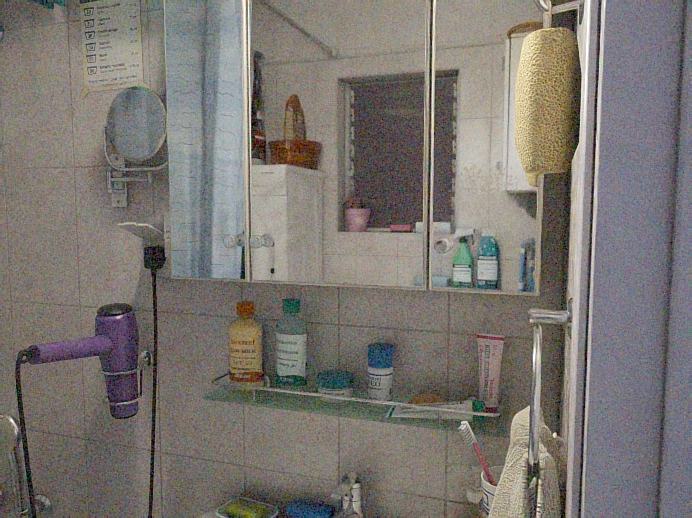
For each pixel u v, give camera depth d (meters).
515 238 0.768
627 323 0.414
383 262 0.833
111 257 1.185
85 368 1.234
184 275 0.949
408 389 0.995
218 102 0.900
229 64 0.888
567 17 0.862
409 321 0.984
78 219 1.205
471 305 0.947
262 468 1.109
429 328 0.974
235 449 1.124
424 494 1.002
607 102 0.407
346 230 0.847
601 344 0.422
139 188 1.147
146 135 1.046
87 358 1.230
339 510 1.061
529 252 0.764
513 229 0.768
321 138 0.848
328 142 0.845
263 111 0.876
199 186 0.925
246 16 0.878
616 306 0.416
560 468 0.612
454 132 0.783
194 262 0.940
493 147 0.768
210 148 0.912
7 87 1.239
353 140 0.832
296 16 0.845
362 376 1.022
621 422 0.422
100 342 1.024
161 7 1.095
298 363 0.982
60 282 1.236
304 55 0.846
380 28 0.805
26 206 1.250
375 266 0.837
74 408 1.254
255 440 1.107
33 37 1.204
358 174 0.834
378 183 0.825
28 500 1.324
